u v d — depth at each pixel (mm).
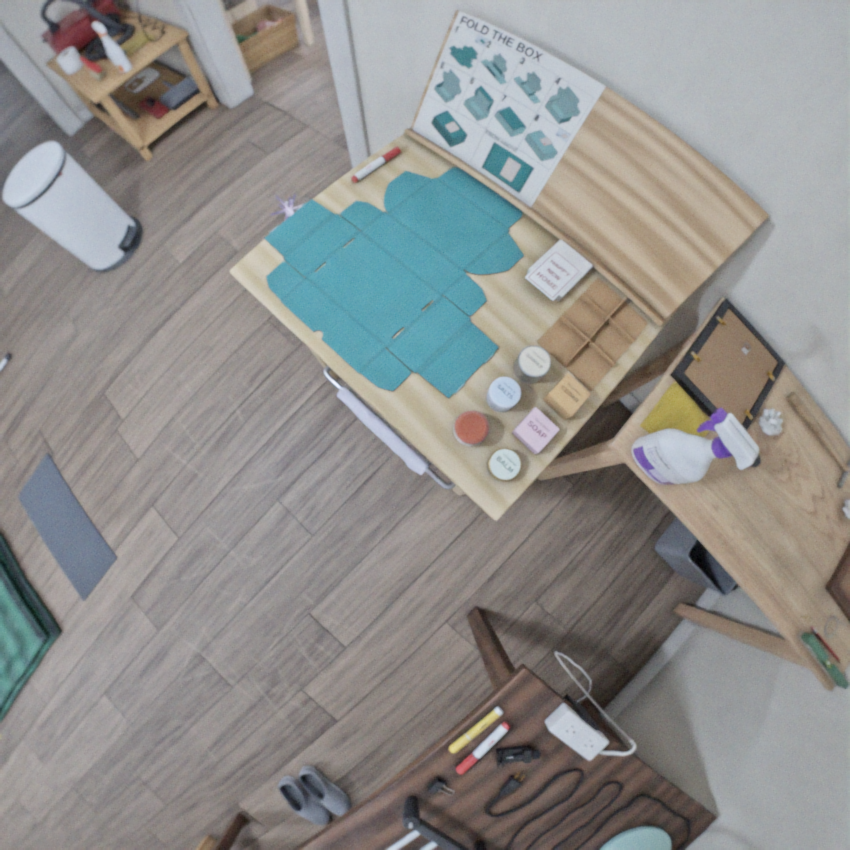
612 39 508
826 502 726
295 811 1251
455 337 792
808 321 655
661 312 780
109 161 1737
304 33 1745
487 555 1463
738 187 544
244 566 1460
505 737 695
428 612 1438
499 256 815
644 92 560
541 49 585
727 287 777
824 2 232
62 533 1467
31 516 1476
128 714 1371
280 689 1398
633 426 751
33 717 1350
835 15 235
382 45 859
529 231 827
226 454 1515
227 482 1501
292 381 1549
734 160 541
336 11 801
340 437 1521
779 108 405
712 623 1178
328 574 1457
